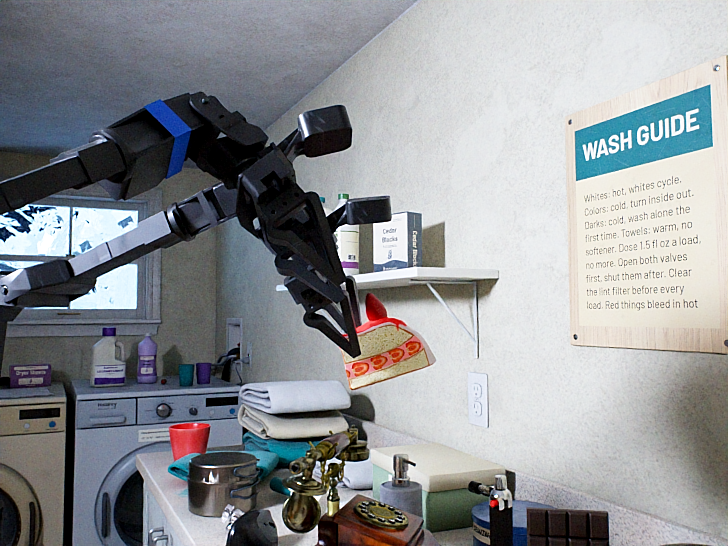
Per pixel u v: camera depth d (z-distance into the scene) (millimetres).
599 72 1146
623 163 1083
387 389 1825
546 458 1242
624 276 1075
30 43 1991
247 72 2236
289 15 1811
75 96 2474
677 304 983
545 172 1265
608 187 1111
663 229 1009
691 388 967
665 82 1013
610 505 1057
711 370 939
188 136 588
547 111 1264
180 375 2974
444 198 1586
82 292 795
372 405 1906
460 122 1532
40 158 3370
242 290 3207
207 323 3681
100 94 2453
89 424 2676
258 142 608
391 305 1816
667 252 1001
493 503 958
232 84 2352
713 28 950
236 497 1292
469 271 1353
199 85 2361
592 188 1143
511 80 1366
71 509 2792
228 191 703
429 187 1650
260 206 546
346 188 2112
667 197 1004
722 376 924
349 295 767
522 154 1328
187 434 1728
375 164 1928
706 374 946
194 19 1833
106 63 2151
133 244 726
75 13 1794
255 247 3024
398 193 1796
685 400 976
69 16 1812
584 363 1161
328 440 951
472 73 1493
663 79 1017
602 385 1122
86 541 2651
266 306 2850
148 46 2016
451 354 1542
